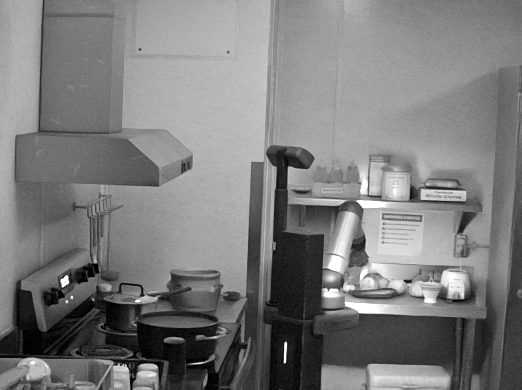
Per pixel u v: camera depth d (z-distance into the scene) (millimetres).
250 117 4859
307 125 5445
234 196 4898
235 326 4324
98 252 4600
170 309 4599
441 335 5502
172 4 4830
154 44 4852
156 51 4855
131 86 4881
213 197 4904
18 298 3714
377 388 5070
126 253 4955
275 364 4525
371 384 5080
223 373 3800
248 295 4935
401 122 5413
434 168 5424
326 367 5556
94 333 4107
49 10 3816
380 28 5375
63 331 3926
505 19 5330
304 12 5392
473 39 5350
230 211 4905
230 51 4833
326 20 5389
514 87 4786
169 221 4928
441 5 5344
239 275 4931
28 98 3719
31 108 3762
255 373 4983
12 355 3282
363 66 5399
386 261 5484
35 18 3741
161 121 4887
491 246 5314
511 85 4879
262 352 5403
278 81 5431
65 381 2670
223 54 4837
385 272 5466
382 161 5318
